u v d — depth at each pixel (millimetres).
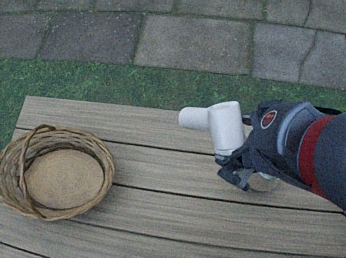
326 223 793
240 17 1994
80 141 891
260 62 1847
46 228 870
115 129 967
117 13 2118
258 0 2038
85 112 1001
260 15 1986
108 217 867
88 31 2082
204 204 854
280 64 1828
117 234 846
